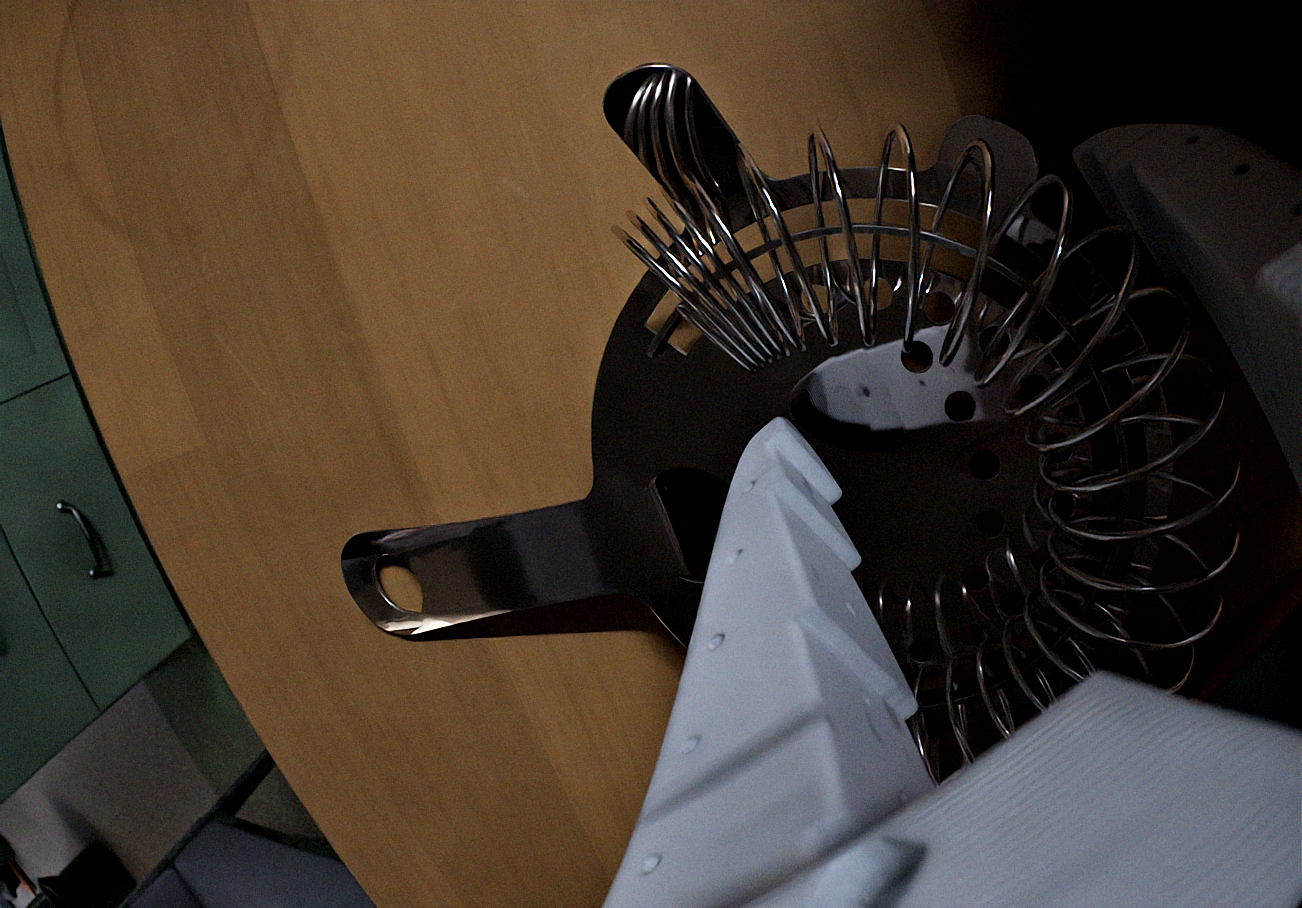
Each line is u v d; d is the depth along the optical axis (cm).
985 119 7.1
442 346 12.6
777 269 8.8
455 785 17.0
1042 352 7.5
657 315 11.3
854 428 9.2
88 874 216.0
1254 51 5.6
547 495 13.1
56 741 99.2
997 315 7.8
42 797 234.5
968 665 11.9
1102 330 5.4
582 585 12.2
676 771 5.2
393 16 10.6
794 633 5.4
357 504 14.5
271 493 15.2
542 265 11.5
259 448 14.8
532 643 14.5
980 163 7.3
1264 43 5.2
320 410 13.9
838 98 9.2
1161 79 7.5
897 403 8.8
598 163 10.6
